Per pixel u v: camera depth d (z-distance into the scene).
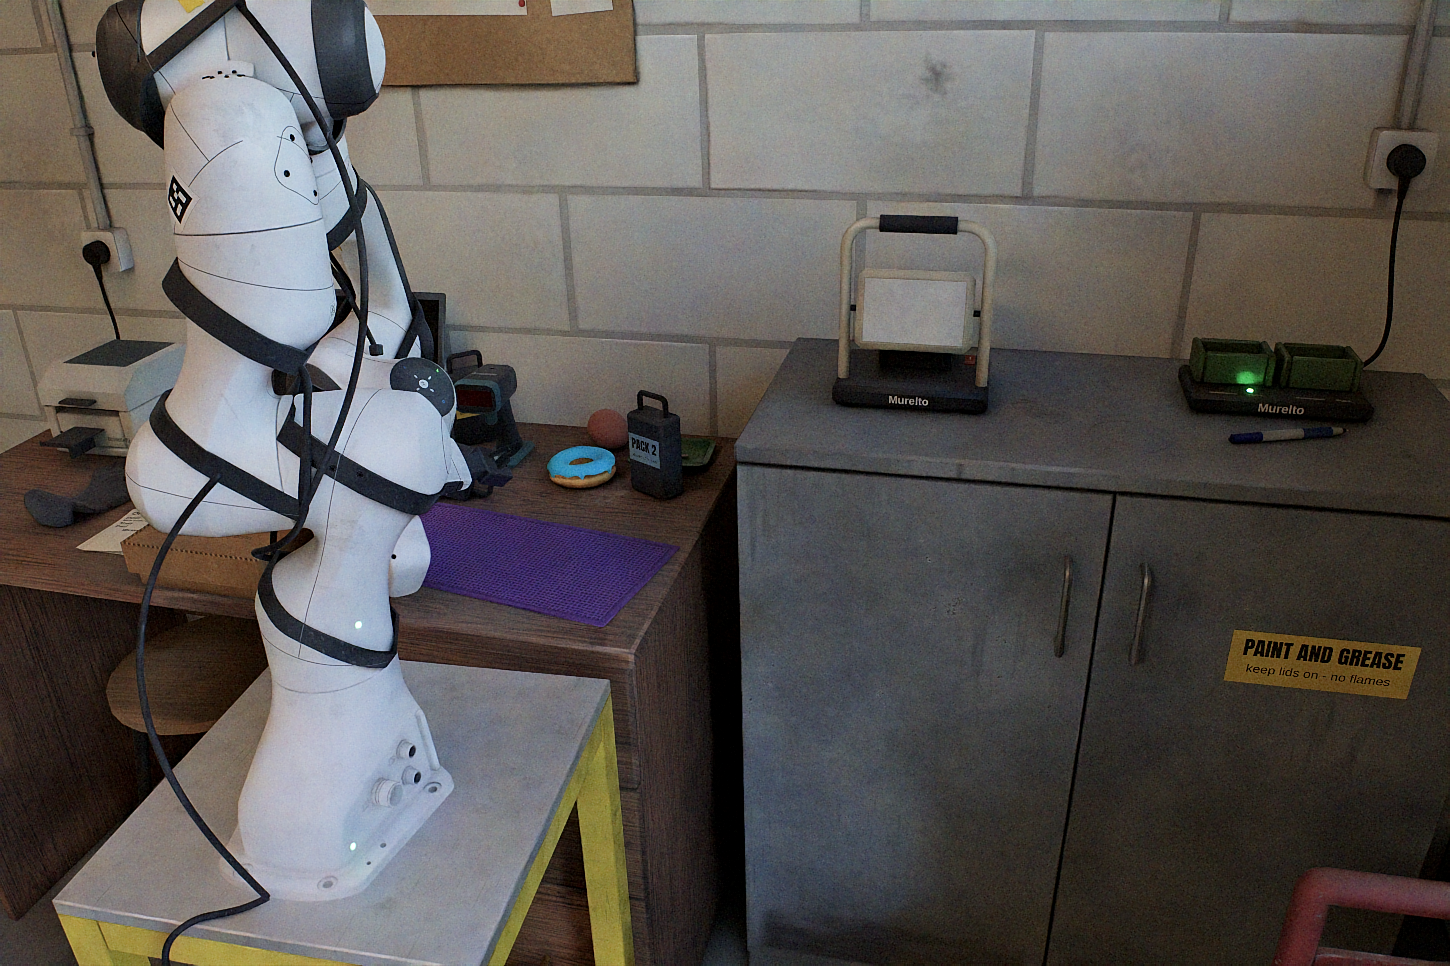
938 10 1.420
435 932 0.874
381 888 0.918
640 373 1.746
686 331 1.697
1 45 1.777
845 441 1.282
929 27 1.432
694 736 1.559
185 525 0.860
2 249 1.954
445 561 1.391
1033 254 1.521
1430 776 1.251
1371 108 1.341
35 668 1.828
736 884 1.878
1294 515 1.163
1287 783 1.301
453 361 1.821
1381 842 1.304
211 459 0.833
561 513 1.510
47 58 1.766
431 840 0.968
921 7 1.423
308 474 0.848
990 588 1.289
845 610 1.350
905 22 1.436
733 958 1.736
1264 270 1.454
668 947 1.510
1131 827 1.382
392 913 0.893
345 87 0.852
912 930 1.547
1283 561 1.187
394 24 1.586
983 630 1.314
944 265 1.558
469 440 1.721
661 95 1.553
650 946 1.426
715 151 1.568
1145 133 1.420
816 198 1.563
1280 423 1.298
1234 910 1.399
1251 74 1.360
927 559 1.293
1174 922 1.430
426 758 1.027
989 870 1.467
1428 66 1.306
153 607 2.097
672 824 1.477
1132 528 1.214
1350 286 1.435
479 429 1.723
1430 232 1.383
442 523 1.487
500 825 0.984
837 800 1.479
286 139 0.795
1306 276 1.444
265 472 0.848
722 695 1.718
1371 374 1.439
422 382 1.128
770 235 1.602
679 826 1.516
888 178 1.526
